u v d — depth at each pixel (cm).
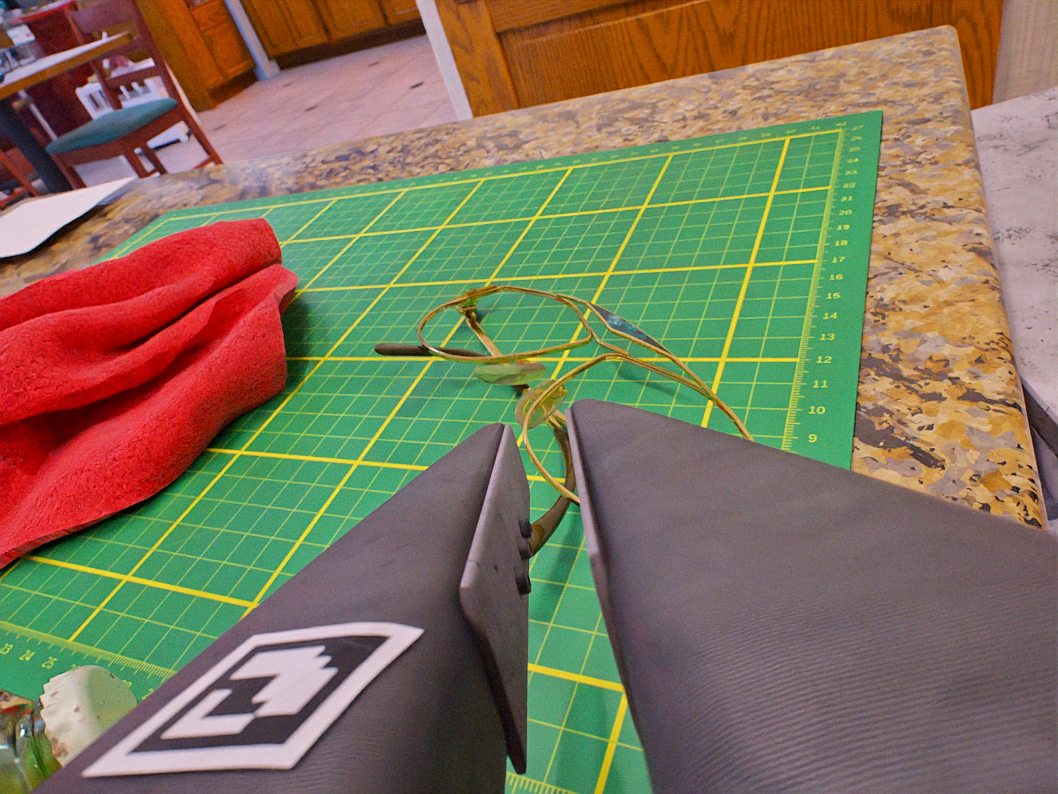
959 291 19.9
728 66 110.0
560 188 33.1
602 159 34.3
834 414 17.3
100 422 26.5
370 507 19.6
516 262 28.6
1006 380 17.1
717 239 25.4
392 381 24.3
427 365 24.5
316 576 6.7
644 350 21.5
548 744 13.1
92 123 303.3
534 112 44.4
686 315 22.3
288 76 560.2
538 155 38.3
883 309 20.3
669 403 19.4
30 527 21.8
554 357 22.6
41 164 274.3
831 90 33.4
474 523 7.6
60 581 21.1
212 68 537.7
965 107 28.5
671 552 5.1
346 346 27.2
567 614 15.1
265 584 18.5
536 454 19.3
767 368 19.3
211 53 538.6
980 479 15.1
